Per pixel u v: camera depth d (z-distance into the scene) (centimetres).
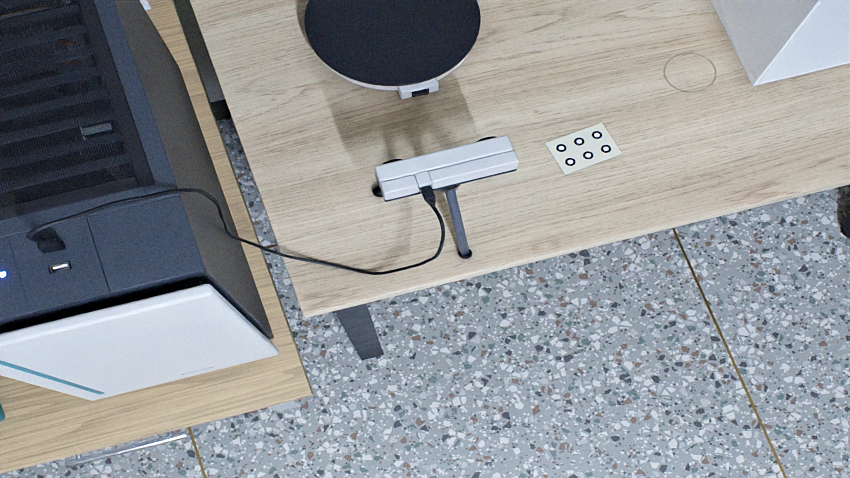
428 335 209.3
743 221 214.3
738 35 138.6
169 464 203.7
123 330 97.1
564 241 135.3
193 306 94.8
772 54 131.2
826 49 140.7
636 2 143.0
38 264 92.8
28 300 92.1
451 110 139.5
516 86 140.2
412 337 209.2
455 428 205.0
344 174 137.5
